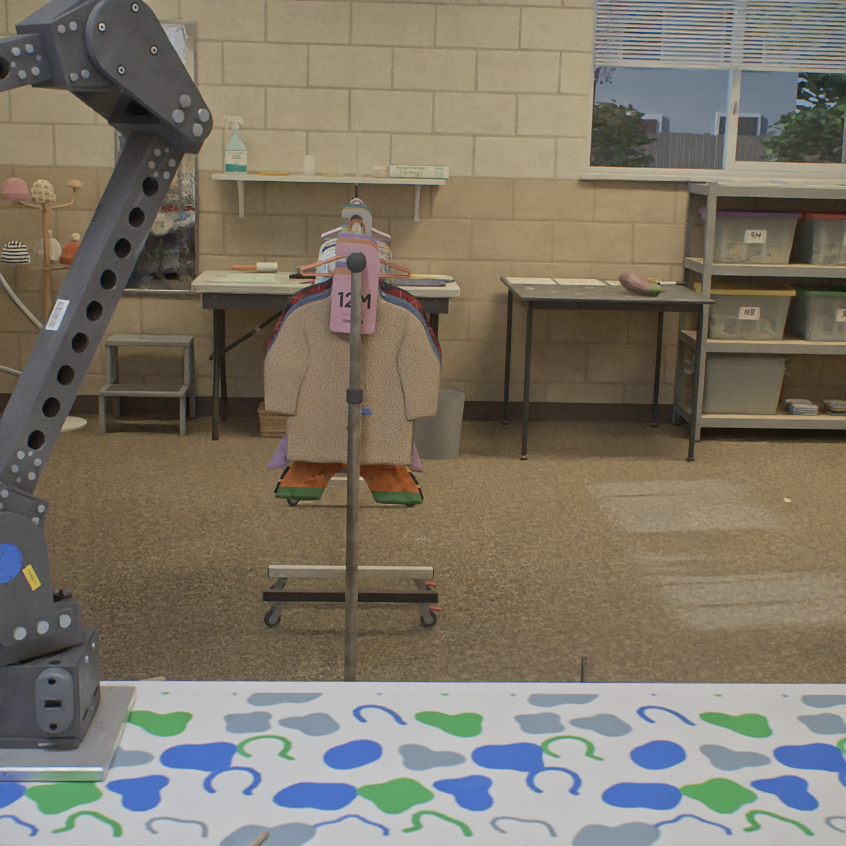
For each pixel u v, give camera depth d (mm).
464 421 6827
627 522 5070
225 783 996
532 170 6610
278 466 3146
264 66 6444
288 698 1150
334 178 6354
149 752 1042
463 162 6585
